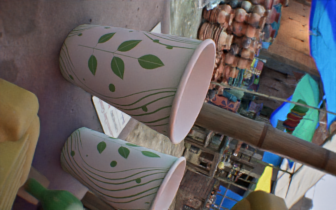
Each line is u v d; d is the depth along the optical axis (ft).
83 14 0.680
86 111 0.878
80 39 0.633
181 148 17.295
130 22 0.929
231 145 33.003
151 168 0.725
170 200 0.900
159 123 0.568
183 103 0.753
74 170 0.791
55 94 0.698
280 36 25.354
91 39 0.622
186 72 0.508
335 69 12.719
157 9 1.083
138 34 0.606
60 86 0.707
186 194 22.474
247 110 21.140
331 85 13.586
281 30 26.289
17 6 0.463
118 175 0.726
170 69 0.528
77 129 0.856
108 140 0.819
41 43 0.578
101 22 0.772
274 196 0.257
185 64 0.522
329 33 14.094
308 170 14.289
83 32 0.645
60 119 0.757
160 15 1.133
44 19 0.555
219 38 11.009
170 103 0.527
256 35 11.519
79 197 1.022
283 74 42.704
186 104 0.752
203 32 11.209
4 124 0.166
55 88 0.689
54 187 0.829
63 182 0.876
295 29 26.829
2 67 0.489
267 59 22.644
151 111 0.559
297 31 26.540
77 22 0.671
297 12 30.293
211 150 16.528
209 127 1.513
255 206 0.247
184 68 0.519
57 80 0.686
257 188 25.904
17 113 0.171
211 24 11.254
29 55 0.555
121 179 0.720
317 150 1.308
